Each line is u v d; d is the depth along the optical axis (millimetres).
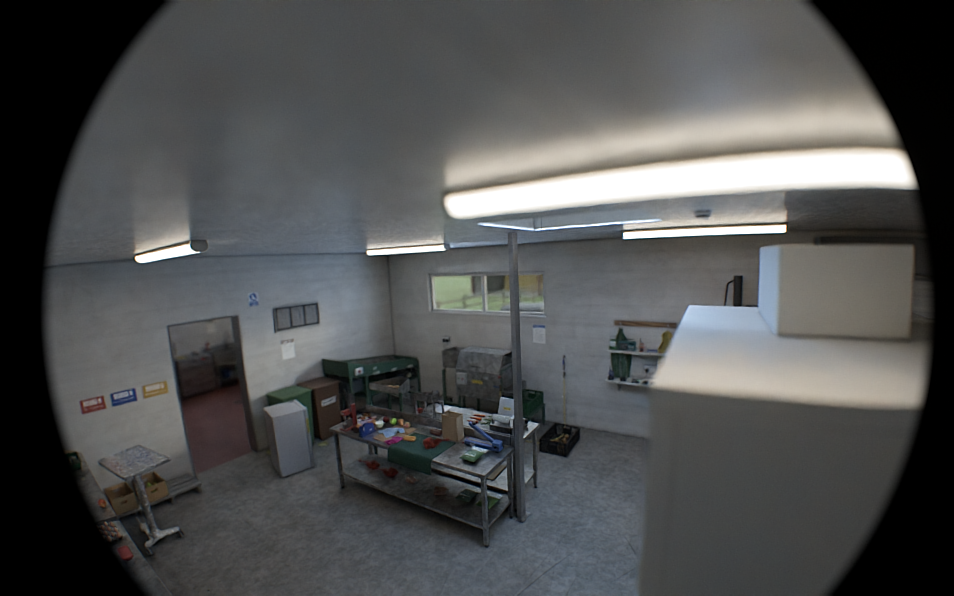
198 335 8666
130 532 3454
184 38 349
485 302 6813
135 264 4138
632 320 5491
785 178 879
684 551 1156
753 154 900
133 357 4140
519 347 3776
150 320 4307
